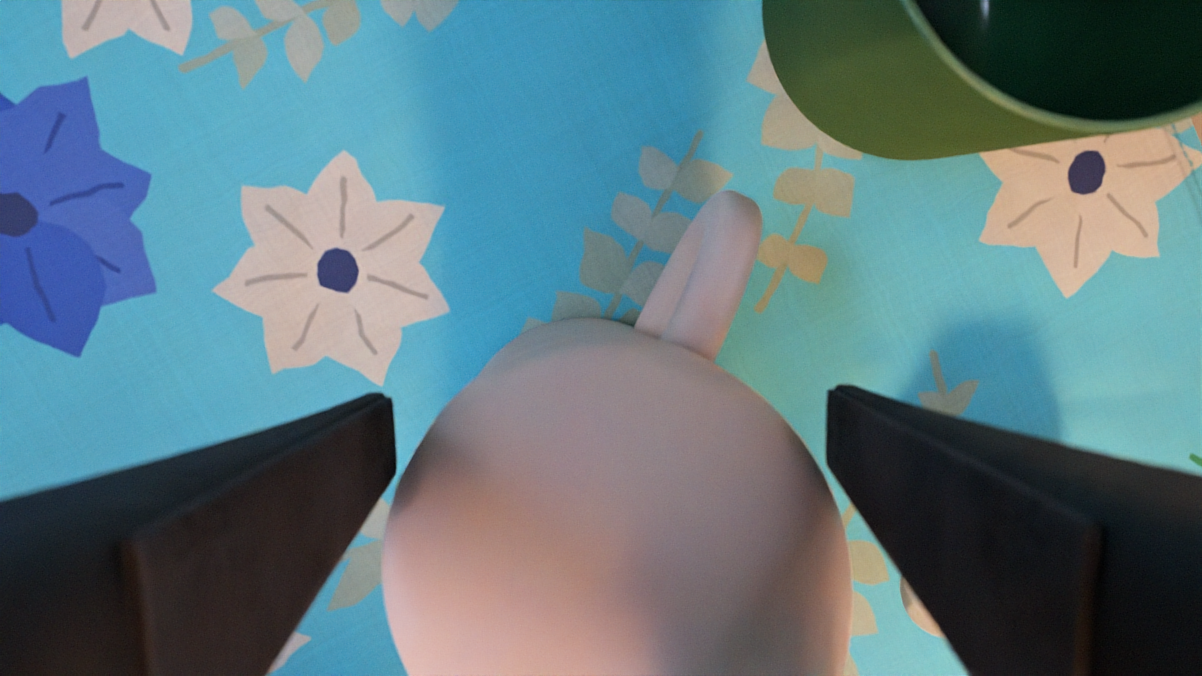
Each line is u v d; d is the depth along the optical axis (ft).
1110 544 0.194
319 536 0.317
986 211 0.721
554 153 0.686
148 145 0.660
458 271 0.690
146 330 0.675
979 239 0.723
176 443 0.687
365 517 0.377
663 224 0.700
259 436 0.306
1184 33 0.498
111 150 0.659
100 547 0.194
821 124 0.622
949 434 0.292
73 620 0.179
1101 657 0.194
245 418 0.689
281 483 0.282
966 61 0.691
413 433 0.702
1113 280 0.737
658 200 0.697
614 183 0.693
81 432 0.680
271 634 0.271
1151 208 0.733
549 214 0.691
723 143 0.697
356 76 0.667
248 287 0.678
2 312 0.665
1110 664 0.191
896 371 0.730
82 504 0.212
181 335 0.678
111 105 0.655
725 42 0.688
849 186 0.709
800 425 0.729
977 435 0.282
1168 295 0.743
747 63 0.692
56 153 0.656
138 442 0.684
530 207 0.689
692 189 0.699
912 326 0.727
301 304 0.683
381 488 0.403
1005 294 0.731
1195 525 0.181
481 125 0.679
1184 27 0.501
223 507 0.240
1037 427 0.746
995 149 0.526
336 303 0.685
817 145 0.703
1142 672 0.179
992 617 0.243
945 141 0.517
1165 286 0.742
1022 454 0.253
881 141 0.579
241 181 0.669
